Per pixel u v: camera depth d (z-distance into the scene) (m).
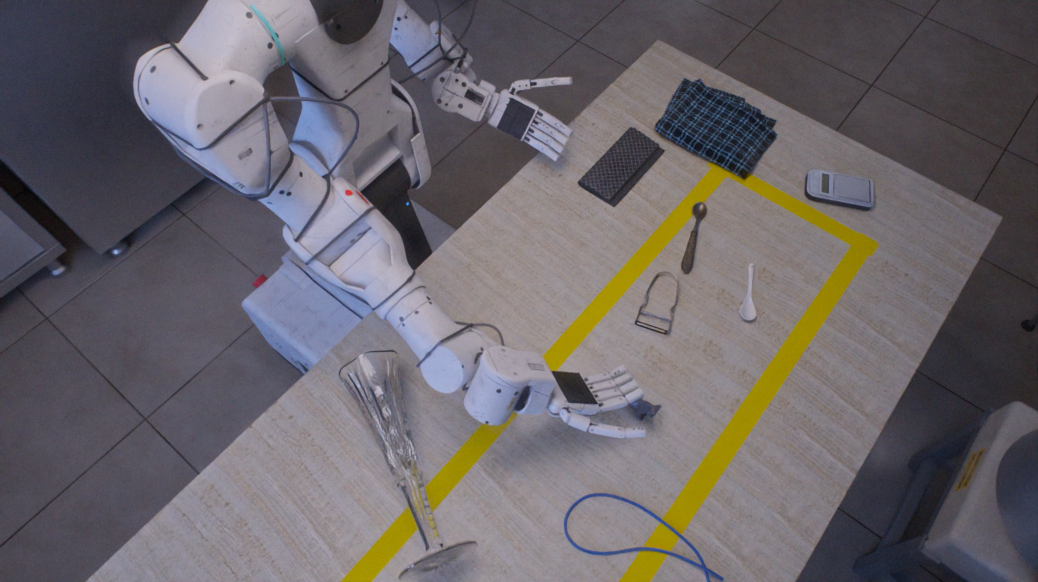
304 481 1.139
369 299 1.031
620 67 2.657
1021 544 1.269
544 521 1.106
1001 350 2.042
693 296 1.318
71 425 1.926
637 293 1.322
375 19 0.913
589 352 1.258
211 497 1.125
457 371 0.999
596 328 1.283
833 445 1.169
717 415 1.196
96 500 1.821
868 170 1.477
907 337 1.273
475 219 1.411
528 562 1.074
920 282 1.334
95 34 1.666
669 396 1.214
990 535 1.335
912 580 1.618
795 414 1.197
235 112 0.788
